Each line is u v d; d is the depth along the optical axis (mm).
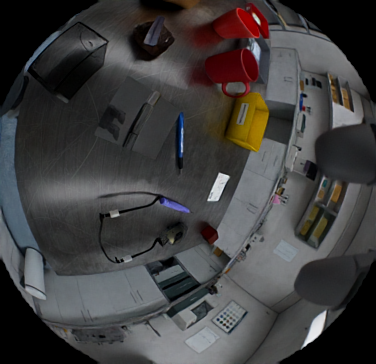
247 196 1620
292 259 1384
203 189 378
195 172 326
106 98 135
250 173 1598
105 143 167
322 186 1053
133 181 228
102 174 183
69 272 173
